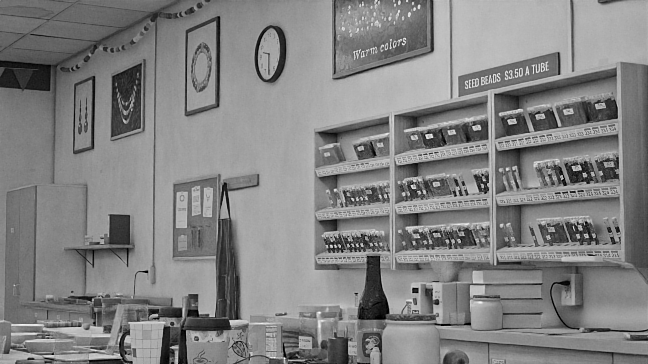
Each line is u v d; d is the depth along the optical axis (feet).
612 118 13.556
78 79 32.380
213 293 23.938
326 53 20.231
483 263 16.065
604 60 14.212
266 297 21.851
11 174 33.388
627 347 11.470
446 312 14.942
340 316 17.755
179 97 25.938
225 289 23.192
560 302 14.735
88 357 7.339
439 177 17.057
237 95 23.310
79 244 31.104
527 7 15.534
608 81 14.065
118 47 28.870
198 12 25.201
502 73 15.873
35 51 32.154
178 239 25.558
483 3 16.380
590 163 13.728
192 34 25.309
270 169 21.916
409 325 7.417
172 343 8.632
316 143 19.485
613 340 11.647
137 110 28.072
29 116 33.787
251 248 22.485
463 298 15.102
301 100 20.957
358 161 18.251
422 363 7.372
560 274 14.757
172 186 26.086
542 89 14.978
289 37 21.459
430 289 15.350
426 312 15.398
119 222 27.970
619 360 11.629
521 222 15.390
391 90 18.372
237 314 22.714
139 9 27.058
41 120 33.968
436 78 17.311
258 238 22.239
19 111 33.641
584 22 14.550
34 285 30.387
